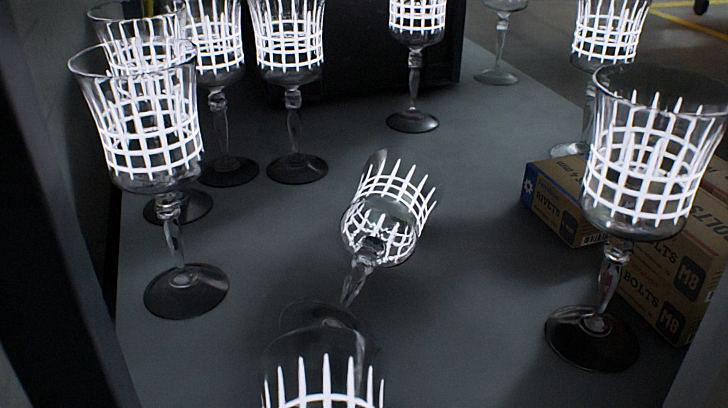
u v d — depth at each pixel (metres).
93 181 0.729
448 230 0.565
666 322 0.434
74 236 0.249
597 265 0.518
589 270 0.512
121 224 0.573
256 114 0.804
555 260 0.524
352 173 0.661
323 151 0.708
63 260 0.229
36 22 0.561
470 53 1.039
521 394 0.396
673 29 2.006
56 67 0.622
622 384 0.402
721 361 0.310
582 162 0.589
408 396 0.395
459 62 0.865
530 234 0.559
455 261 0.523
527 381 0.406
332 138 0.739
